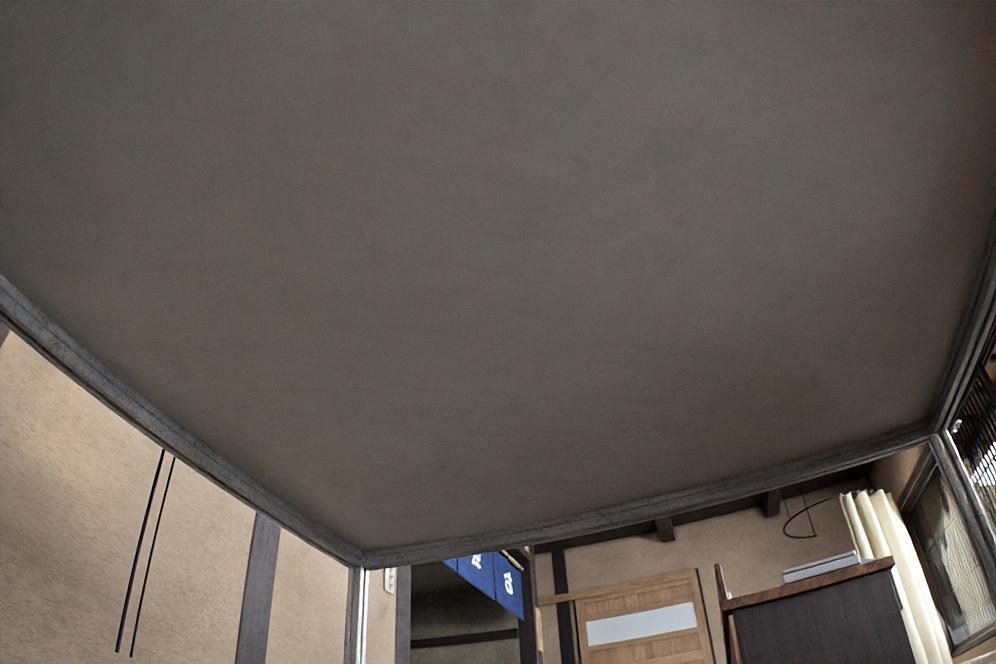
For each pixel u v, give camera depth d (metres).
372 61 0.471
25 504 0.964
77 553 1.051
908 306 0.743
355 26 0.446
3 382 0.985
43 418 1.064
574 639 4.958
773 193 0.595
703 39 0.469
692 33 0.465
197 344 0.717
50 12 0.393
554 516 1.145
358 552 1.230
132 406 0.768
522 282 0.673
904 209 0.614
